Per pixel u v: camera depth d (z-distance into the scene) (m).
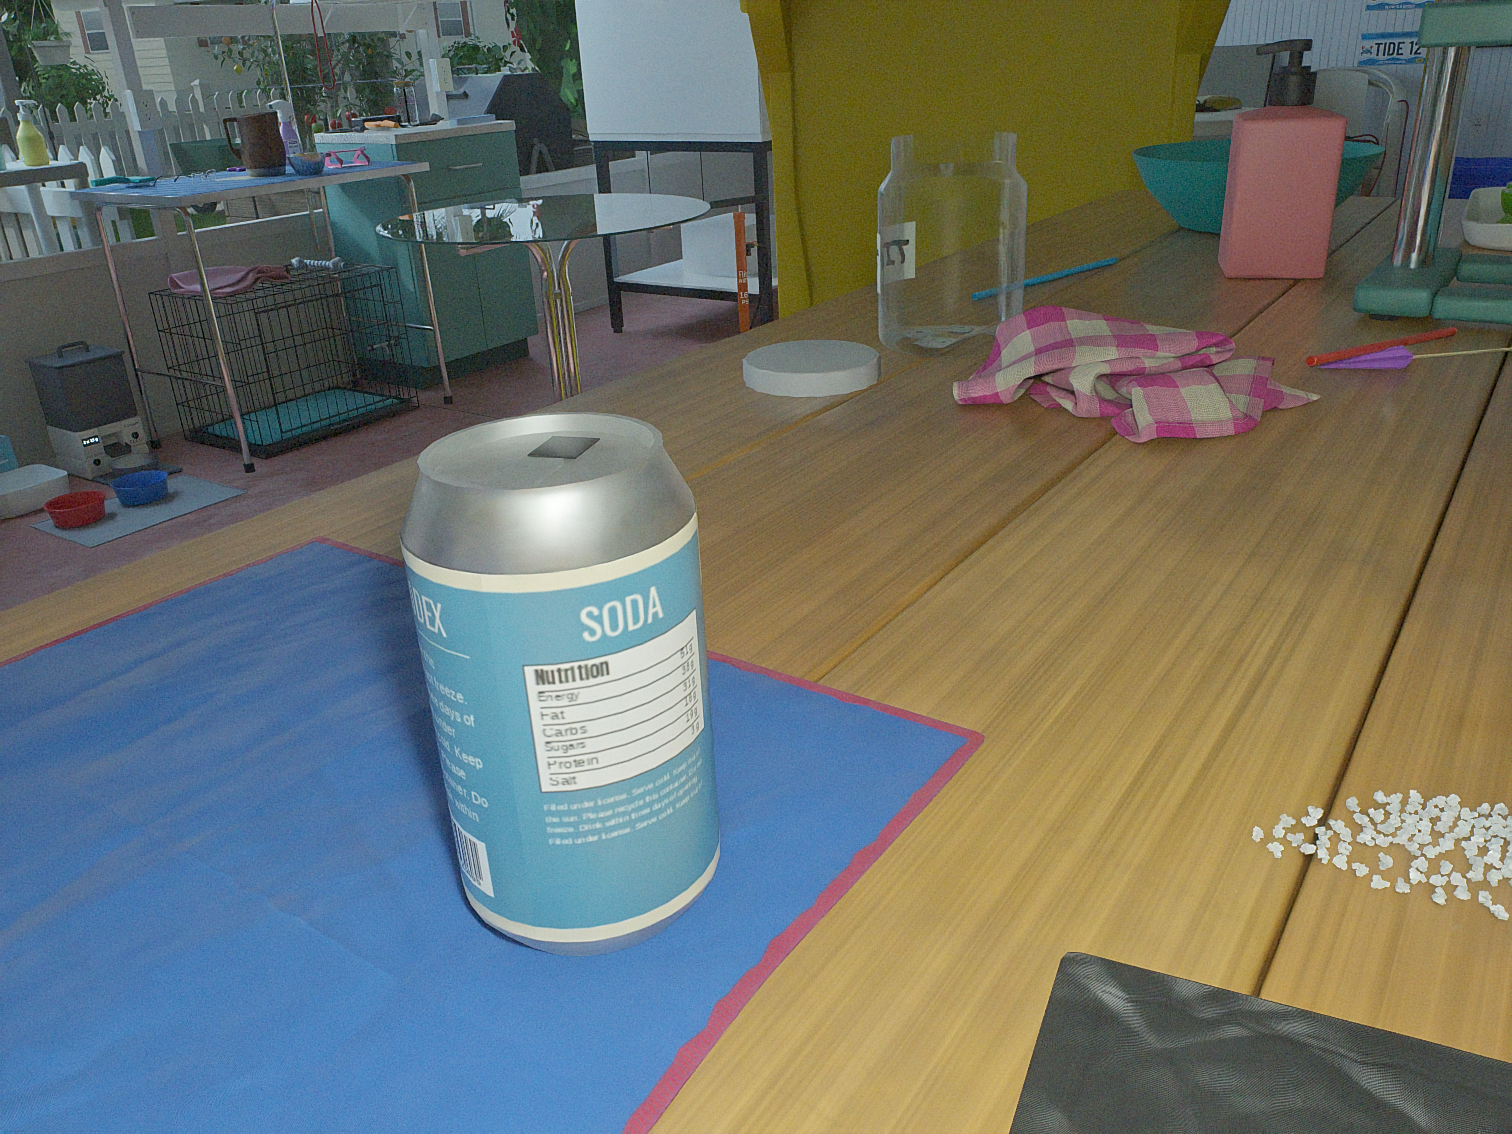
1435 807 0.331
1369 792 0.338
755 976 0.282
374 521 0.570
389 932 0.301
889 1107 0.247
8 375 3.524
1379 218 1.245
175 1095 0.257
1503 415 0.639
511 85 5.149
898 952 0.288
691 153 5.911
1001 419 0.672
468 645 0.250
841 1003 0.274
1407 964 0.277
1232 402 0.653
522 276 4.538
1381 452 0.595
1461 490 0.545
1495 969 0.274
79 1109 0.255
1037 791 0.346
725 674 0.416
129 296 3.773
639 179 5.659
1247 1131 0.237
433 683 0.266
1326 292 0.934
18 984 0.291
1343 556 0.484
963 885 0.310
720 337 4.873
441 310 4.245
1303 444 0.611
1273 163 0.952
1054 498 0.558
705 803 0.289
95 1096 0.258
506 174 4.372
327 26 4.118
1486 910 0.292
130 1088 0.260
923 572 0.488
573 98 5.901
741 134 4.323
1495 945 0.281
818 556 0.508
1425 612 0.437
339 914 0.309
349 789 0.361
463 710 0.260
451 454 0.273
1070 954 0.284
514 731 0.256
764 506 0.565
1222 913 0.296
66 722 0.406
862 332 0.881
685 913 0.303
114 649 0.456
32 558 3.003
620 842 0.270
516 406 4.074
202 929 0.306
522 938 0.283
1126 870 0.312
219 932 0.305
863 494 0.574
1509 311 0.790
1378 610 0.440
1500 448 0.592
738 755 0.369
